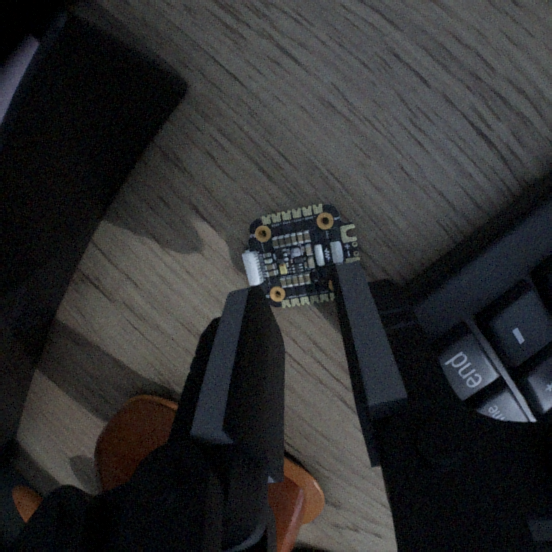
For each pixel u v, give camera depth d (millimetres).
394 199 83
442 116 73
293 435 118
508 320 67
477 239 75
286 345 104
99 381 124
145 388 121
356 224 87
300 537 146
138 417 104
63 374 128
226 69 75
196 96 78
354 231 87
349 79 73
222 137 82
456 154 76
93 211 87
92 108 55
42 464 170
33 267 79
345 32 68
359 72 72
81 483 166
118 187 89
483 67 66
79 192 74
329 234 85
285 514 104
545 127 69
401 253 88
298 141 80
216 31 70
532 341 68
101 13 53
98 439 97
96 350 118
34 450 165
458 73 68
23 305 87
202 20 69
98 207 88
